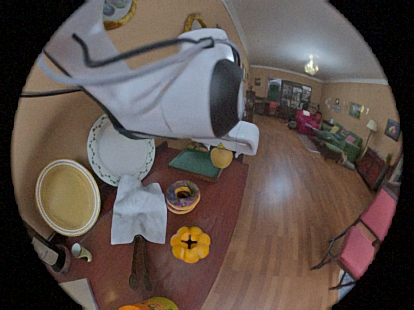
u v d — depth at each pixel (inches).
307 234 33.56
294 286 16.29
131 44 11.48
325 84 139.56
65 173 7.79
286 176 69.31
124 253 7.89
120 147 15.71
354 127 75.32
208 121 3.82
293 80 184.59
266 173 73.18
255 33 69.48
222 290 21.57
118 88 3.87
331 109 133.05
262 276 24.02
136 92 3.98
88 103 9.70
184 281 6.59
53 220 4.36
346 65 41.11
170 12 13.30
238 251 34.28
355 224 14.09
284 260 27.20
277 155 92.90
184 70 3.32
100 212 11.56
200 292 5.68
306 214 42.68
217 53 3.76
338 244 21.54
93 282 3.28
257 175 71.88
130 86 4.14
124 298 3.45
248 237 38.94
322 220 36.60
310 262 22.03
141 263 7.47
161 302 3.71
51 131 5.39
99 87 2.96
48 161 5.36
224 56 4.31
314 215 40.73
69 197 7.71
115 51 2.78
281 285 18.70
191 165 21.79
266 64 178.84
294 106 212.31
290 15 26.27
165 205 13.49
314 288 11.32
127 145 16.88
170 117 4.02
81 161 10.43
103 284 3.74
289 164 80.99
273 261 28.16
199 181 18.45
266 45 92.03
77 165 9.35
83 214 8.92
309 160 84.99
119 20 6.23
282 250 31.11
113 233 9.28
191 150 26.04
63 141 7.37
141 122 4.55
